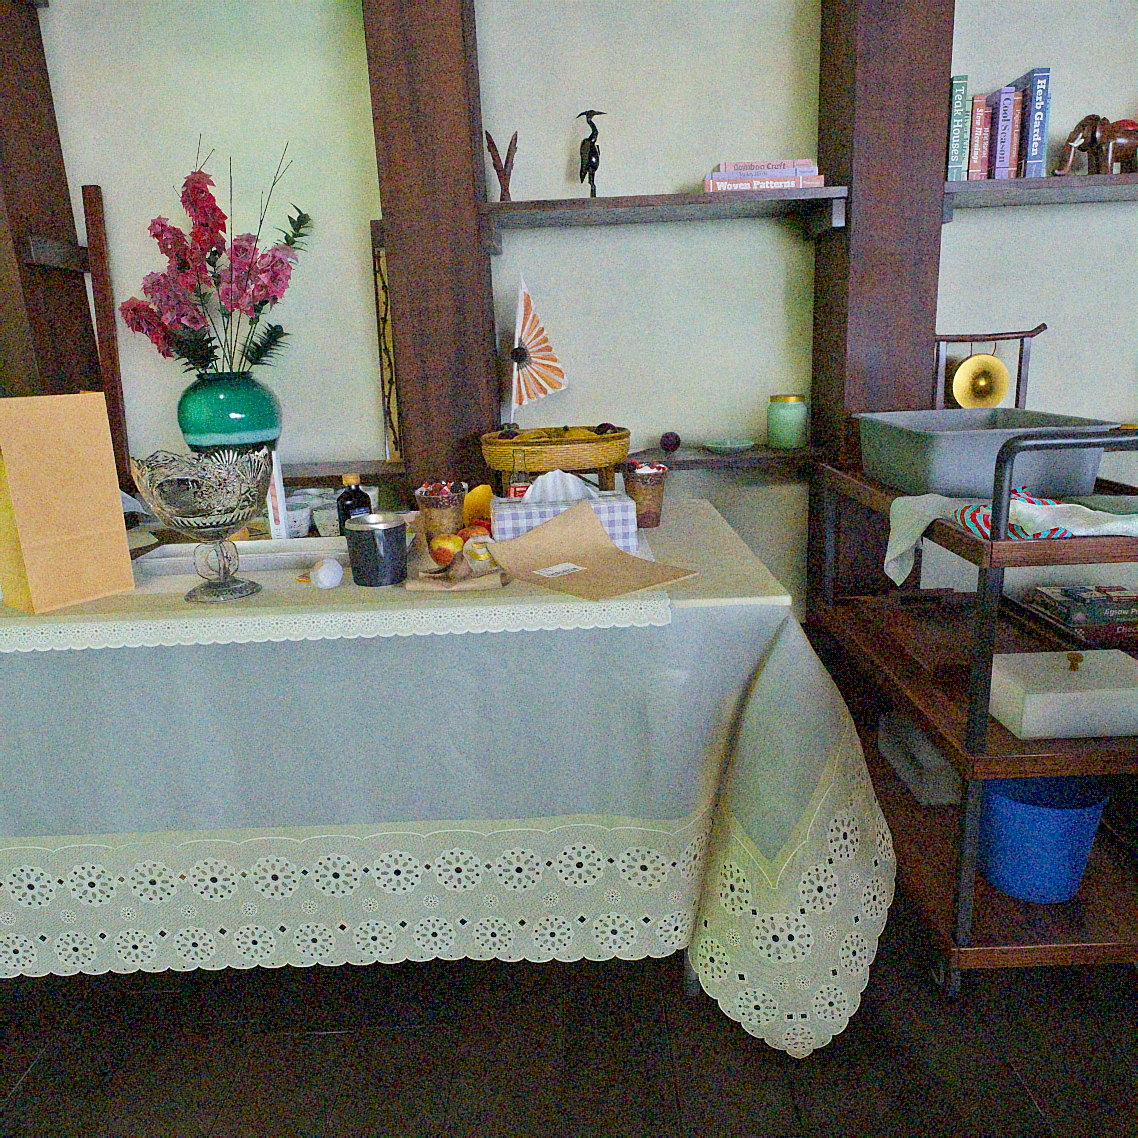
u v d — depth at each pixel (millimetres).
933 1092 1256
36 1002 1514
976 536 1175
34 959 1356
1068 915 1391
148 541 1767
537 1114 1249
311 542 1563
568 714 1254
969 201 2022
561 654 1231
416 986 1512
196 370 2230
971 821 1261
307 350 2218
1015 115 1946
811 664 1232
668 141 2096
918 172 1858
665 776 1248
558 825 1299
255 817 1294
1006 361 2229
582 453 1695
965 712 1406
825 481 1867
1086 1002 1411
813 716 1228
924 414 1829
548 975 1525
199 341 1967
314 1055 1373
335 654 1228
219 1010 1476
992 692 1386
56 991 1539
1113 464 2297
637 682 1228
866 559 2074
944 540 1265
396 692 1244
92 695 1244
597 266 2168
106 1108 1292
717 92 2069
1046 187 1875
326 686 1241
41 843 1304
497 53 2047
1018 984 1456
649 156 2104
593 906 1331
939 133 1838
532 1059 1346
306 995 1502
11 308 1924
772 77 2061
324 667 1233
